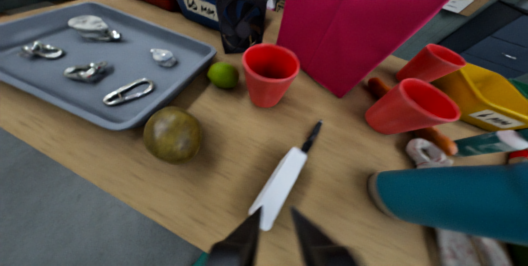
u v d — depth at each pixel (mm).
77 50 276
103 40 304
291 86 323
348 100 327
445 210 131
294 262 159
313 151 240
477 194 114
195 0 348
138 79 251
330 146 251
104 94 233
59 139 190
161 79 269
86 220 735
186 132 162
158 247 722
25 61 244
